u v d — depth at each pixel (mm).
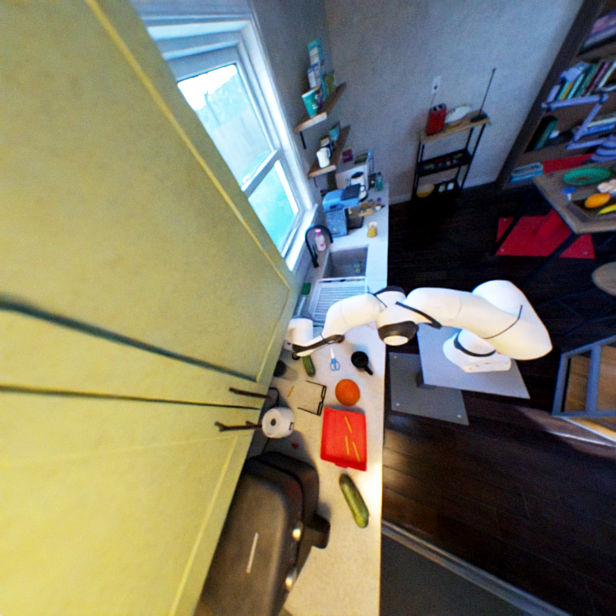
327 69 1748
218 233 323
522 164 2197
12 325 142
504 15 1483
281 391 936
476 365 690
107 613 203
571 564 850
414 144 2288
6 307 143
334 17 1670
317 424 789
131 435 212
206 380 301
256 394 372
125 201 206
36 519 159
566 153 2036
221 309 334
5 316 139
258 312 433
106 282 194
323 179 1710
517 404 1200
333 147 1433
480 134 1835
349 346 935
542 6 1420
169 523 261
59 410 164
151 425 230
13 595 150
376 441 683
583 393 1083
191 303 281
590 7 1313
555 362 1243
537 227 1745
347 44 1777
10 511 147
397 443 1312
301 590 552
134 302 217
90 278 183
